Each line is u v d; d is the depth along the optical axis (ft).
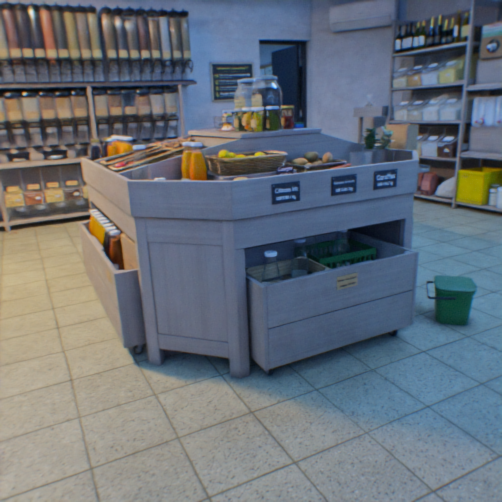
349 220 6.676
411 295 7.126
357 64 19.600
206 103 18.862
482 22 15.363
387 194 6.821
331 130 20.922
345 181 6.398
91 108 16.026
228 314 6.276
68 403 6.134
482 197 15.118
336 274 6.345
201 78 18.513
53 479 4.850
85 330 8.220
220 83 18.882
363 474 4.721
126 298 6.797
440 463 4.817
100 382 6.584
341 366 6.699
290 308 6.139
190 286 6.362
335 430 5.382
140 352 7.300
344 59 19.791
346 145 8.743
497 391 5.957
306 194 6.185
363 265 6.525
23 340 7.956
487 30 14.256
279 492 4.549
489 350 6.937
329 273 6.285
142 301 6.777
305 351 6.449
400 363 6.704
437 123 17.659
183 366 6.898
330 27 19.211
